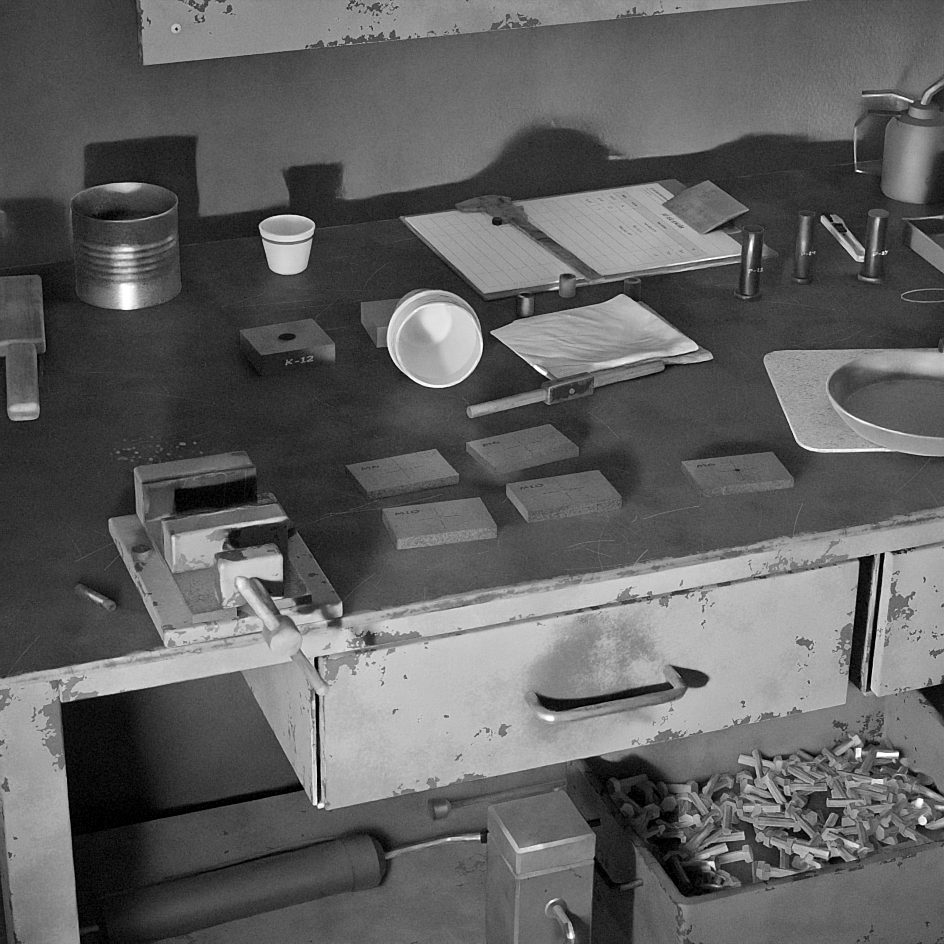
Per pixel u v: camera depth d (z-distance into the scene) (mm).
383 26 2432
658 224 2443
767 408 2071
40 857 1782
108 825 2793
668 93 2628
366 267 2344
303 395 2083
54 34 2353
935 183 2511
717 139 2677
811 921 2384
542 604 1845
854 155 2751
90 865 2576
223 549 1753
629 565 1822
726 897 2315
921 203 2520
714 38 2618
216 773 2815
